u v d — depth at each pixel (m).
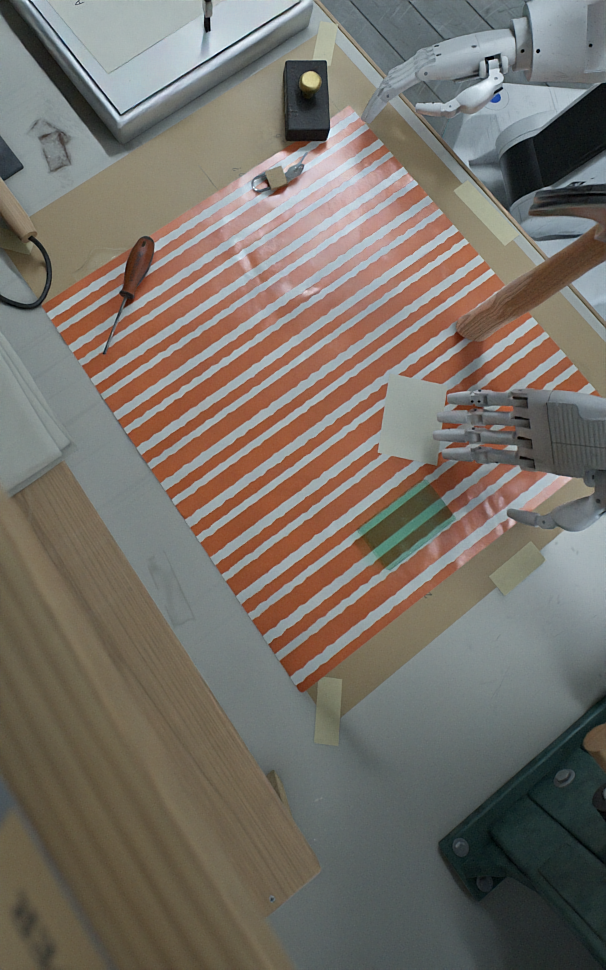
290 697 0.667
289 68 0.825
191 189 0.813
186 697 0.510
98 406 0.744
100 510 0.715
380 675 0.672
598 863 0.513
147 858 0.153
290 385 0.749
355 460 0.727
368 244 0.793
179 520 0.712
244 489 0.719
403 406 0.741
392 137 0.832
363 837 0.636
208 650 0.679
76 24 0.826
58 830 0.154
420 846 0.634
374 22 1.941
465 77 0.730
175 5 0.833
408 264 0.786
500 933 0.616
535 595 0.692
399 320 0.769
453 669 0.674
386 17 1.945
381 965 0.609
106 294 0.777
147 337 0.764
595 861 0.516
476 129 1.444
